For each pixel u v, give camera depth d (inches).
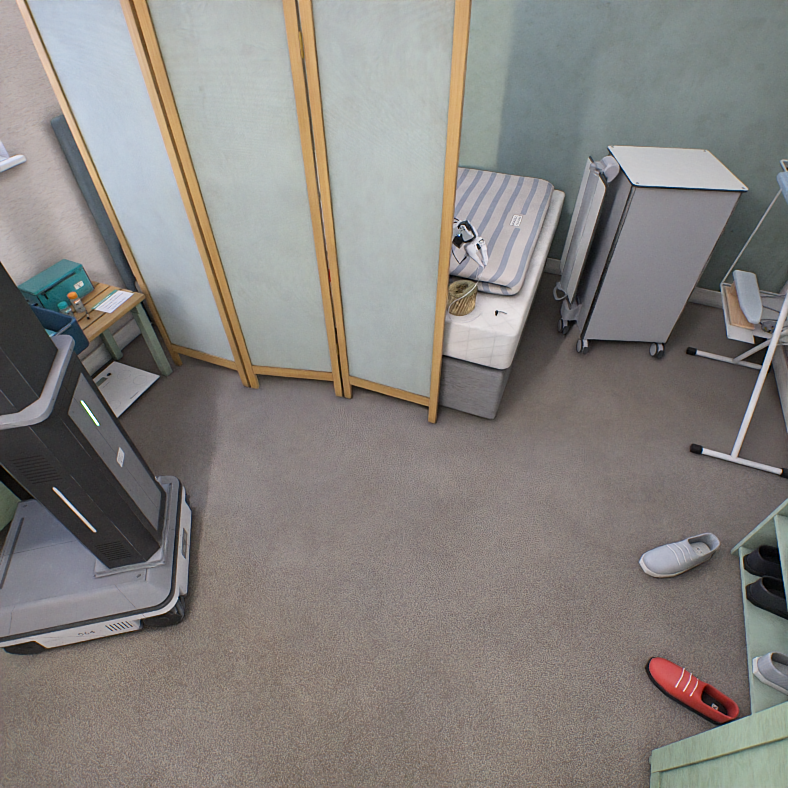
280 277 71.80
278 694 55.56
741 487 74.46
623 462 78.11
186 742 52.19
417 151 53.09
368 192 58.82
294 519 71.52
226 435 82.76
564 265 93.08
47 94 72.00
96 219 83.84
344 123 53.95
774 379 91.17
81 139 63.93
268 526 70.74
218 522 71.23
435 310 67.15
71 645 59.17
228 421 84.97
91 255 87.03
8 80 66.46
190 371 94.01
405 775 50.13
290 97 53.61
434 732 52.84
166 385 91.37
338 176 58.83
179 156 60.57
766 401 87.18
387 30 45.92
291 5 46.99
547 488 74.86
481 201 90.05
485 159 105.15
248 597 63.50
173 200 65.80
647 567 64.68
